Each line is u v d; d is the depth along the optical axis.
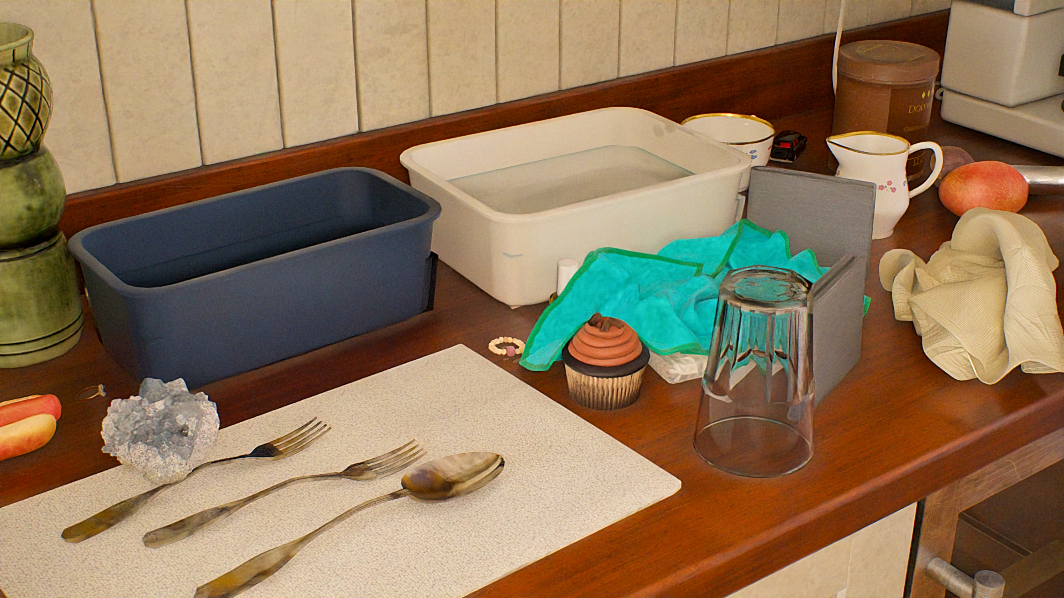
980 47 1.515
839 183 1.165
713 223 1.219
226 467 0.911
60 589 0.792
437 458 0.922
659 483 0.894
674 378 1.020
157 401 0.900
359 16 1.236
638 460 0.921
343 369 1.044
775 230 1.210
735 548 0.837
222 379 1.024
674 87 1.488
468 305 1.147
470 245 1.158
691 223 1.203
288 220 1.158
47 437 0.921
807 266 1.167
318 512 0.864
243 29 1.173
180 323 0.976
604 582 0.804
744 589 0.899
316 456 0.924
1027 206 1.357
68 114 1.109
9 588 0.794
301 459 0.921
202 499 0.877
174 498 0.878
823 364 0.983
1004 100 1.507
